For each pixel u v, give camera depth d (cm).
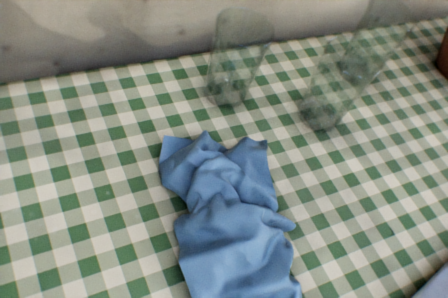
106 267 42.8
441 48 71.7
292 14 71.4
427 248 52.4
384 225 52.9
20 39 53.8
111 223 45.4
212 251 41.4
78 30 56.3
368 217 53.1
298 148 56.8
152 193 48.4
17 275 40.5
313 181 54.3
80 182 47.3
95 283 41.7
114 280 42.2
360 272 48.6
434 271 50.8
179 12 61.0
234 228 42.2
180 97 57.3
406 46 75.2
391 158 59.5
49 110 51.6
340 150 58.2
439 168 60.4
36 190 45.6
